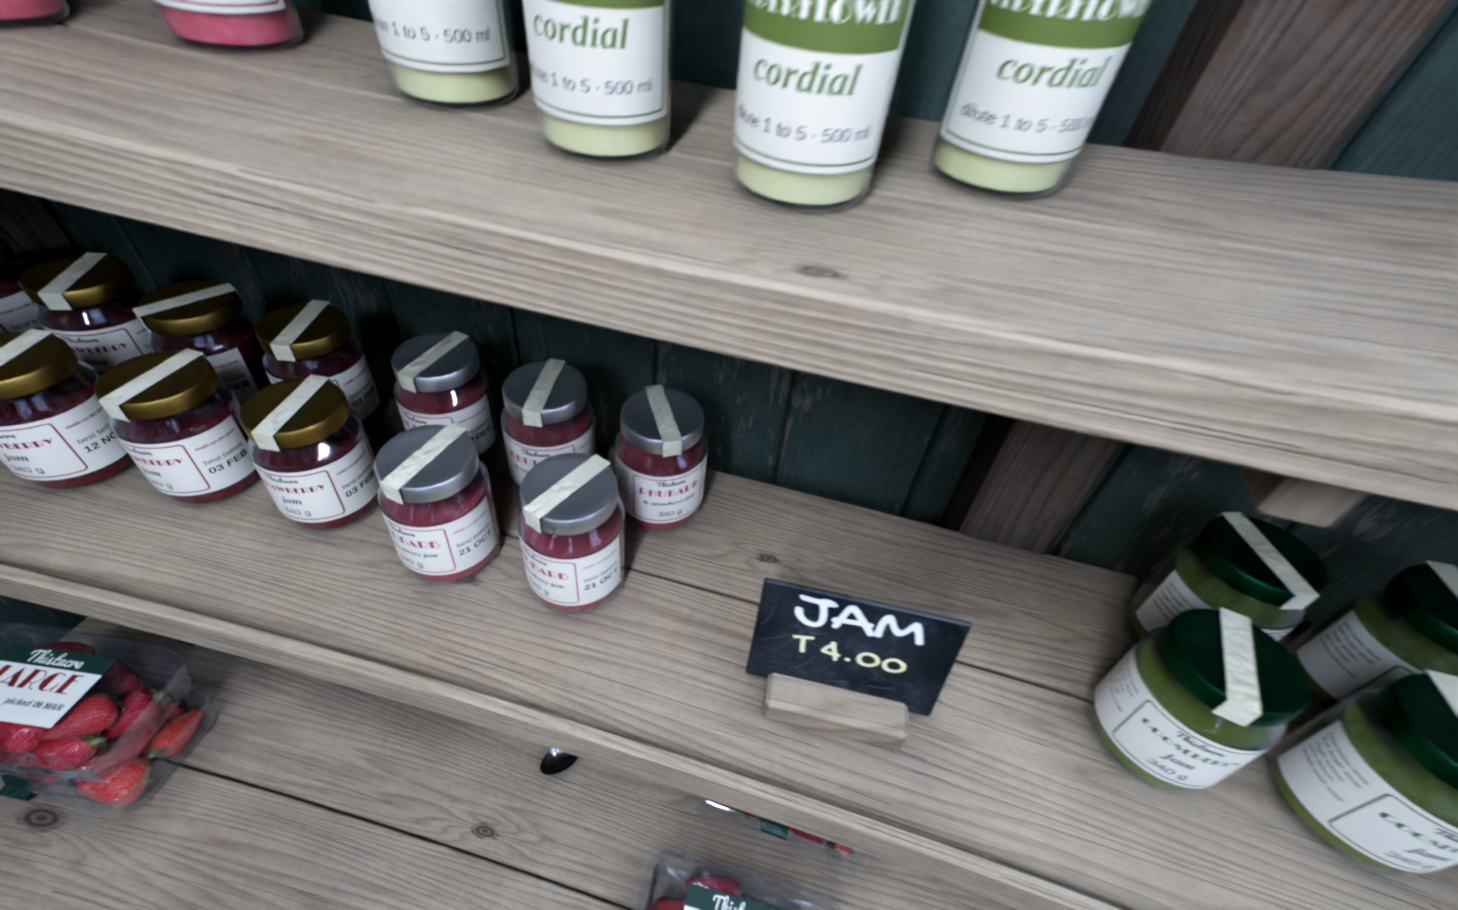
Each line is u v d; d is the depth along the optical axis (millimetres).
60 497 536
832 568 534
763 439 658
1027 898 384
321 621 472
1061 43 261
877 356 221
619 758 420
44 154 261
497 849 681
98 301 568
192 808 696
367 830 688
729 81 457
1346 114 334
